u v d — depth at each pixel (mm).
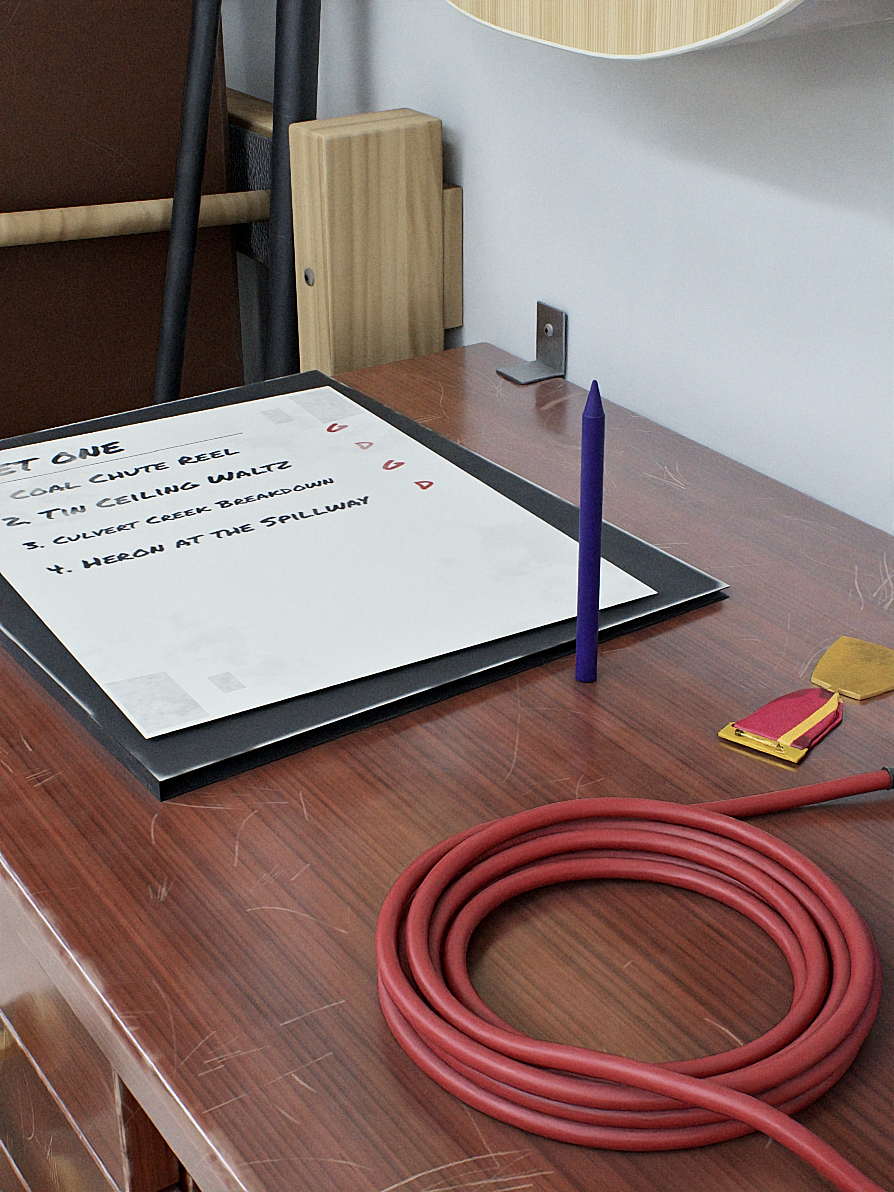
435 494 801
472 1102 461
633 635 694
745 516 793
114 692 638
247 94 1179
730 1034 489
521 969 514
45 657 666
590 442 619
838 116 746
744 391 840
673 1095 431
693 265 848
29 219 1012
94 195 1055
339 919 536
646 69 841
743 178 804
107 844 572
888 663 668
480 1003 482
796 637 692
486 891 531
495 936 528
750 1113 422
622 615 697
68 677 652
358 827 579
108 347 1096
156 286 1099
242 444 856
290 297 1053
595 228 905
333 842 572
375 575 728
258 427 874
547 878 543
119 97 1040
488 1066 453
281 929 532
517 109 935
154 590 716
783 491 817
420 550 750
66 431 872
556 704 648
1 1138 735
